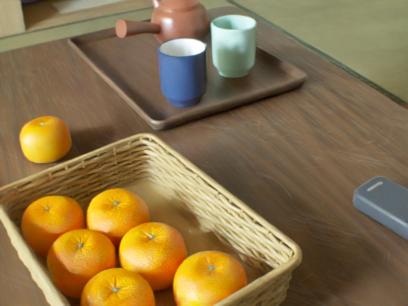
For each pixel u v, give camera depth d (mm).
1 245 548
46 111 778
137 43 965
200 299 431
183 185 571
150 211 582
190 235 549
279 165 651
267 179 629
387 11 2277
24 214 521
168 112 756
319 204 589
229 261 455
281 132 712
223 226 529
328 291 487
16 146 703
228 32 790
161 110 761
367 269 507
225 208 518
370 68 1802
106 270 451
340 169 641
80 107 784
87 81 854
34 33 2162
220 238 537
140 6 2371
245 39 798
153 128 723
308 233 552
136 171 614
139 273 467
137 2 2419
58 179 558
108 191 535
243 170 645
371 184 584
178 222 566
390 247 530
